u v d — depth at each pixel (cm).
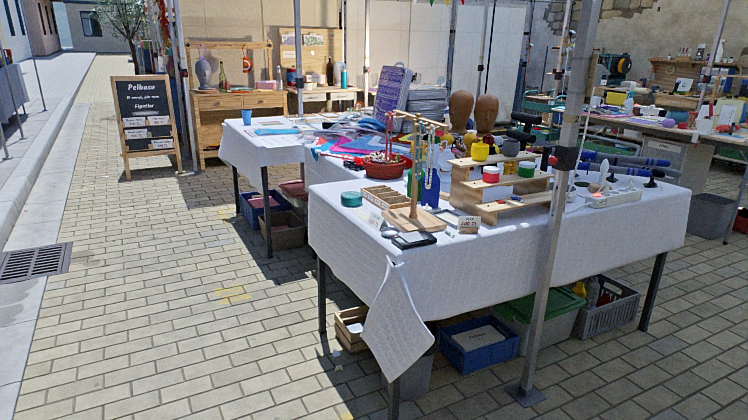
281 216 340.1
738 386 199.2
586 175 227.3
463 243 153.8
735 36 542.9
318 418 178.3
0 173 429.2
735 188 468.8
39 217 364.3
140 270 285.5
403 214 166.8
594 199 181.7
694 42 581.5
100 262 294.3
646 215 198.5
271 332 228.9
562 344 224.3
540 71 799.4
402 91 302.9
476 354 201.0
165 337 223.6
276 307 249.8
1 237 313.7
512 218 171.4
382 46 603.2
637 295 236.3
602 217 184.5
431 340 146.5
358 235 165.6
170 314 242.0
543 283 172.2
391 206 172.2
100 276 277.6
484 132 296.6
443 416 180.4
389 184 207.4
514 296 175.1
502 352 208.3
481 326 224.5
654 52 626.1
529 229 166.7
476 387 195.6
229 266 292.8
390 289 146.0
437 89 314.3
